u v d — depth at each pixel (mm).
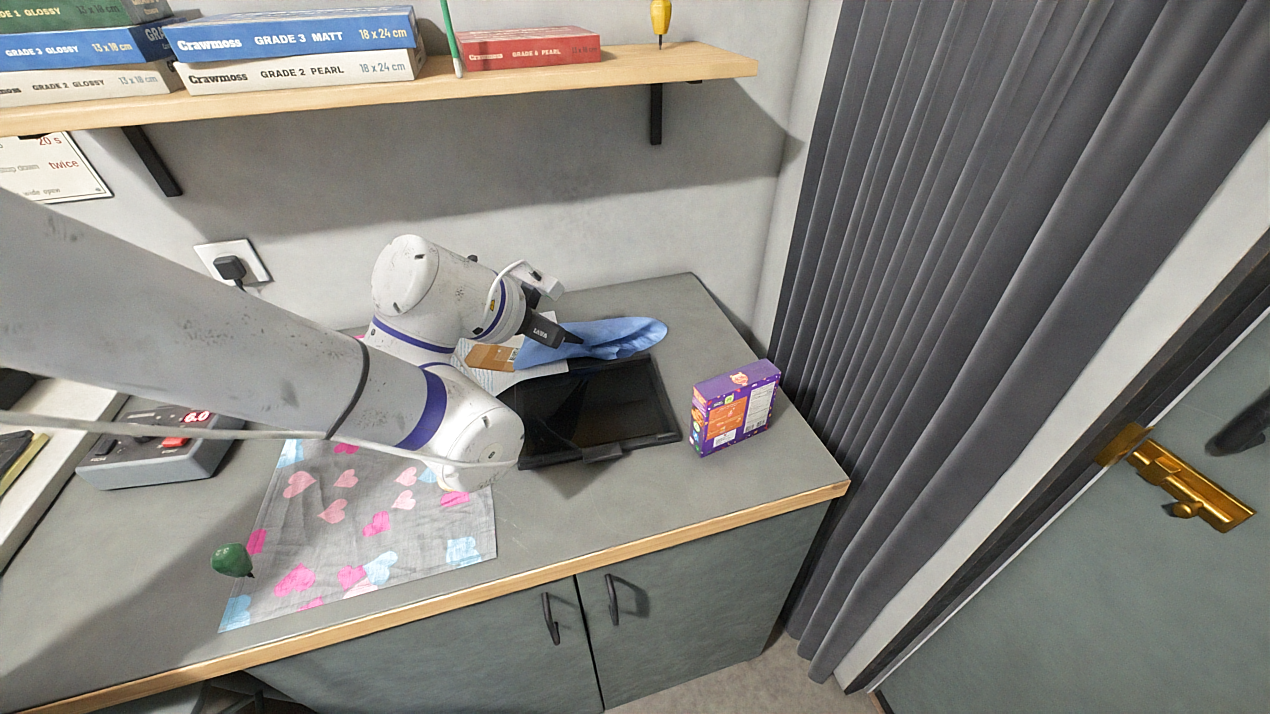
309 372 341
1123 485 595
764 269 1221
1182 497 532
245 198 806
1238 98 344
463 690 816
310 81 569
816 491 689
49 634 545
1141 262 423
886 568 850
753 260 1210
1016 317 534
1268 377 454
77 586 589
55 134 680
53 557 618
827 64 854
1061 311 485
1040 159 477
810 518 778
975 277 570
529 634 749
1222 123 354
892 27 616
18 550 626
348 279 944
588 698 1047
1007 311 540
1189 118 368
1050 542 702
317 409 356
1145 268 425
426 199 892
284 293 925
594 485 698
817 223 851
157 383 278
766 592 943
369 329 551
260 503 680
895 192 663
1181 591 556
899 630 976
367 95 575
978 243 557
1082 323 474
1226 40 347
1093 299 457
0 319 218
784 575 911
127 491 697
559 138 892
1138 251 420
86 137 696
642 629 875
